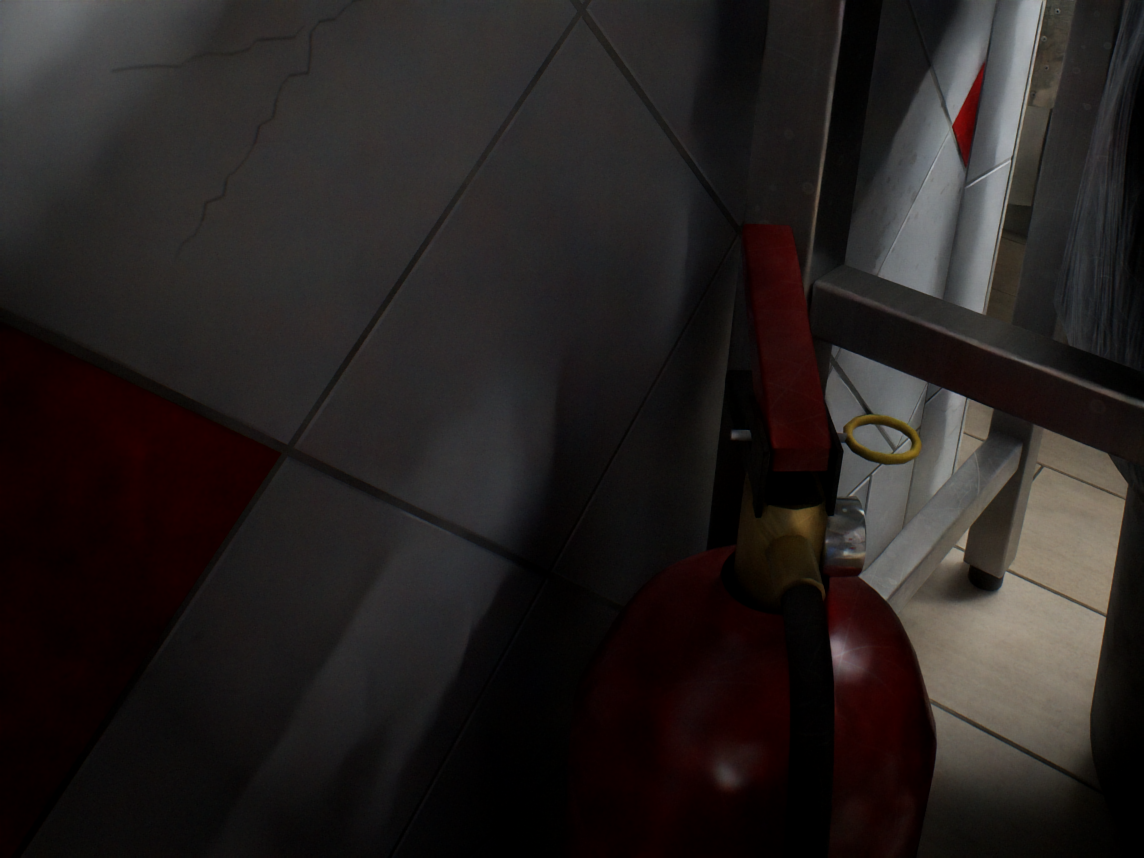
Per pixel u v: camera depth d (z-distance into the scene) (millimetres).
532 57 476
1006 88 987
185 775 422
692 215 614
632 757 427
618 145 542
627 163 552
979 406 1438
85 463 355
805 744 383
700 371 667
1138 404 498
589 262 547
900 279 896
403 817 540
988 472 1000
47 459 344
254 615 429
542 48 480
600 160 533
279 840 473
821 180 548
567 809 467
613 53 522
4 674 351
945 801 886
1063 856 854
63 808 382
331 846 502
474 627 548
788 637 400
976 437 1373
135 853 412
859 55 546
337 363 431
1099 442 511
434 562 510
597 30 508
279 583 436
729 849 412
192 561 399
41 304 330
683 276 623
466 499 517
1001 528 1088
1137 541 765
